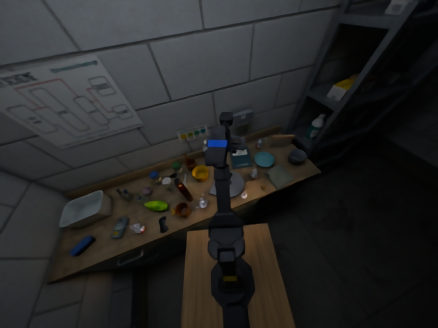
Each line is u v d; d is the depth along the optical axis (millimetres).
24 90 461
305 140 1109
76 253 672
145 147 813
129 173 905
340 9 608
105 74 503
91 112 577
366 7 653
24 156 616
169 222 759
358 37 759
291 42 653
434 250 1285
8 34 374
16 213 625
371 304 1110
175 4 438
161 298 1233
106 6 395
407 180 1719
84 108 558
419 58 1348
